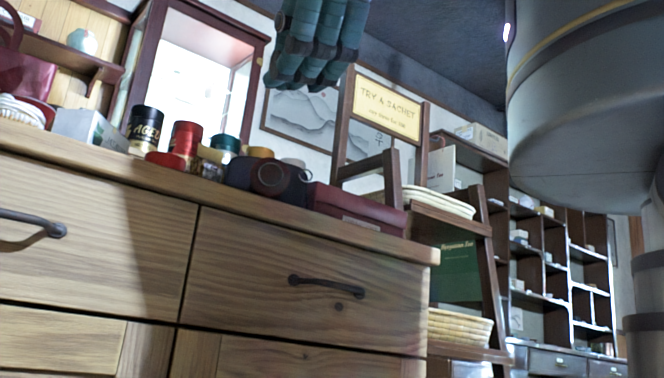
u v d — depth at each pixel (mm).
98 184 632
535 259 4153
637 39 423
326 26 693
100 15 2610
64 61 2392
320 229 798
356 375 802
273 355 725
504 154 4109
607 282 4676
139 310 631
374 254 873
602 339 4577
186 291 671
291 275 765
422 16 3539
